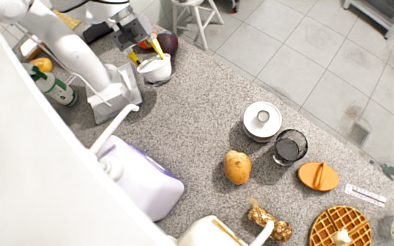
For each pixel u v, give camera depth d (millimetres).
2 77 191
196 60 778
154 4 1652
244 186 615
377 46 1641
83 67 571
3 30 925
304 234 545
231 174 572
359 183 561
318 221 539
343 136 1459
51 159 149
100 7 516
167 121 718
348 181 569
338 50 1685
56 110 810
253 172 624
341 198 557
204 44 1814
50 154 151
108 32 884
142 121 732
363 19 1750
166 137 700
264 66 1738
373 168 566
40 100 172
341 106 1531
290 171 607
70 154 148
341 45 1696
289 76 1676
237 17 1947
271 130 596
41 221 134
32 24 502
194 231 390
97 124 756
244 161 573
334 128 1489
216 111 703
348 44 1689
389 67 1562
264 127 595
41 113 165
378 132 1419
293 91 1631
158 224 615
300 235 546
